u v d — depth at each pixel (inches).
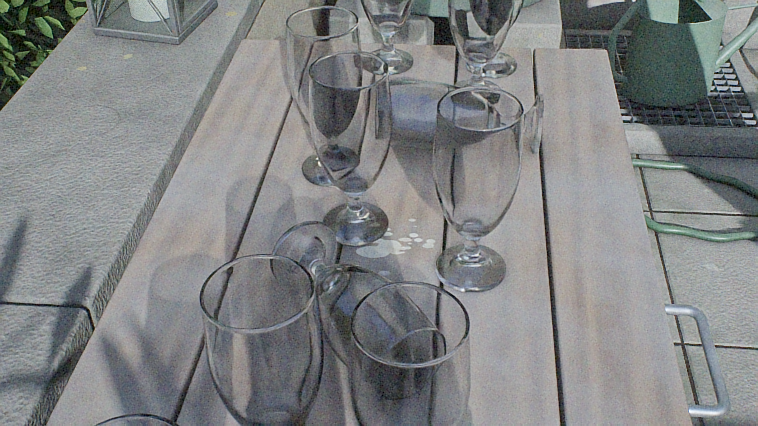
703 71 78.99
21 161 43.83
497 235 34.93
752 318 61.92
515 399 28.22
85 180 42.42
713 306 62.94
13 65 58.24
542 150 39.90
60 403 28.43
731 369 58.13
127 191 41.64
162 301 32.18
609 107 42.69
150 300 32.24
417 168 38.79
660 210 72.17
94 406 28.30
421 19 69.09
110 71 51.27
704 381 57.32
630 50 79.79
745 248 67.99
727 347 59.86
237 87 44.91
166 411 28.07
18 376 32.39
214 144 40.63
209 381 29.05
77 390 28.85
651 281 32.61
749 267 66.22
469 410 27.89
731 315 62.19
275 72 46.13
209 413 27.97
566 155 39.41
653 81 79.08
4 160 43.92
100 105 48.14
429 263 33.63
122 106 48.02
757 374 57.76
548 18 68.79
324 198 37.11
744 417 54.95
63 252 38.09
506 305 31.70
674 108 84.40
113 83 50.11
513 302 31.82
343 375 29.15
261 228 35.54
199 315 31.56
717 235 68.23
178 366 29.61
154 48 53.55
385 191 37.44
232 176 38.53
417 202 36.78
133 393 28.70
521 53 47.38
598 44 91.05
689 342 60.23
